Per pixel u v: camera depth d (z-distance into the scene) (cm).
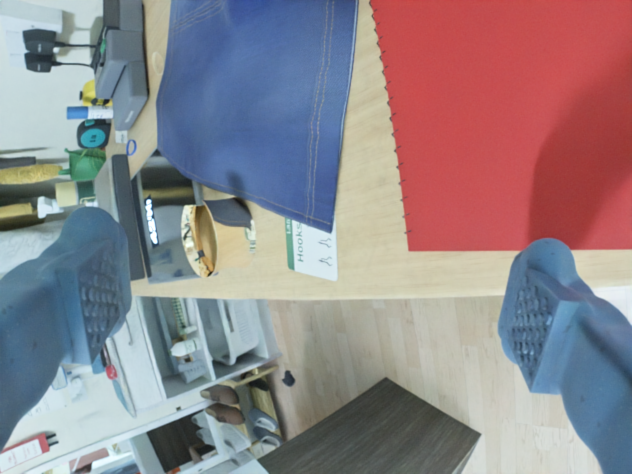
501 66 12.2
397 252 19.0
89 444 145.7
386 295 20.0
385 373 139.4
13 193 130.5
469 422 113.1
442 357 119.0
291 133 22.5
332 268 22.7
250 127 25.4
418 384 128.0
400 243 18.8
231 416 175.2
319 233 23.1
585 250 12.1
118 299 9.7
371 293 20.8
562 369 6.9
